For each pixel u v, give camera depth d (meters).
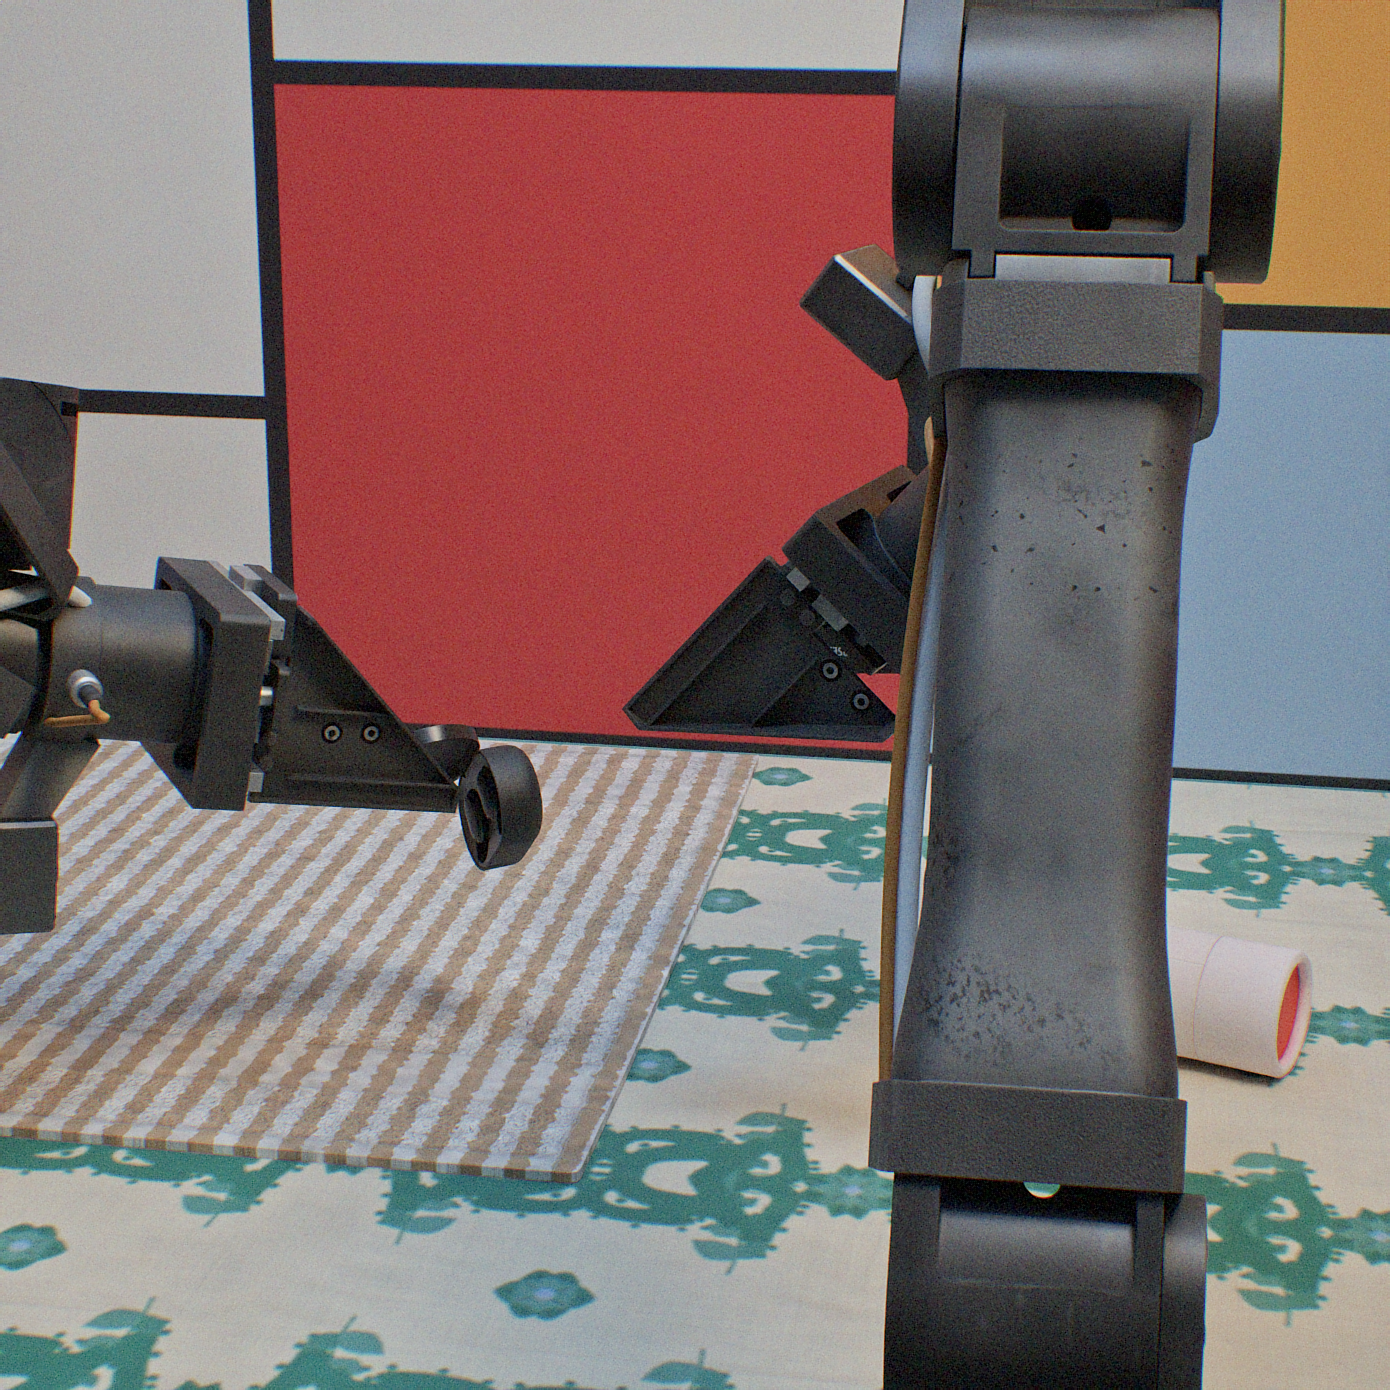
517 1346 0.854
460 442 1.420
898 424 1.377
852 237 1.354
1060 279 0.596
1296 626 1.371
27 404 0.923
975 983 0.575
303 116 1.385
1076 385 0.594
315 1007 1.100
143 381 1.441
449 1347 0.853
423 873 1.251
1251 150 0.596
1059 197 0.606
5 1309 0.875
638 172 1.364
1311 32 1.289
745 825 1.330
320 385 1.425
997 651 0.588
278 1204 0.945
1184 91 0.598
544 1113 1.006
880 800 1.367
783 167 1.350
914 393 0.914
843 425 1.382
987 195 0.601
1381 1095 1.035
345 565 1.451
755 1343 0.856
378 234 1.396
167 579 1.007
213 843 1.289
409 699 1.467
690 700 0.940
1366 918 1.214
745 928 1.198
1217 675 1.385
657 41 1.343
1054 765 0.583
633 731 1.449
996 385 0.597
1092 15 0.614
